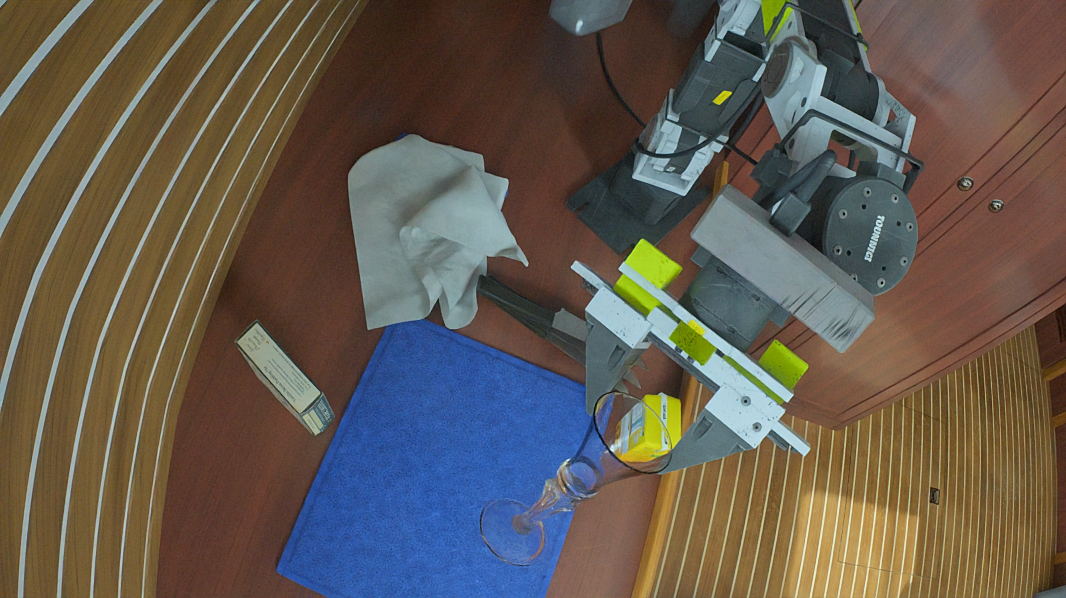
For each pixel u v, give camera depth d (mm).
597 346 399
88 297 352
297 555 528
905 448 1727
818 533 1520
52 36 232
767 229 240
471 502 601
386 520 570
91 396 365
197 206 525
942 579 1528
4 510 230
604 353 397
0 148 213
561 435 658
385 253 712
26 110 228
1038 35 527
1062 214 742
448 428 632
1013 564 1613
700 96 610
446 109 843
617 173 799
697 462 373
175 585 475
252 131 620
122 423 422
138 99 364
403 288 697
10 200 238
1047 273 865
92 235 343
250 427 578
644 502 647
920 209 883
